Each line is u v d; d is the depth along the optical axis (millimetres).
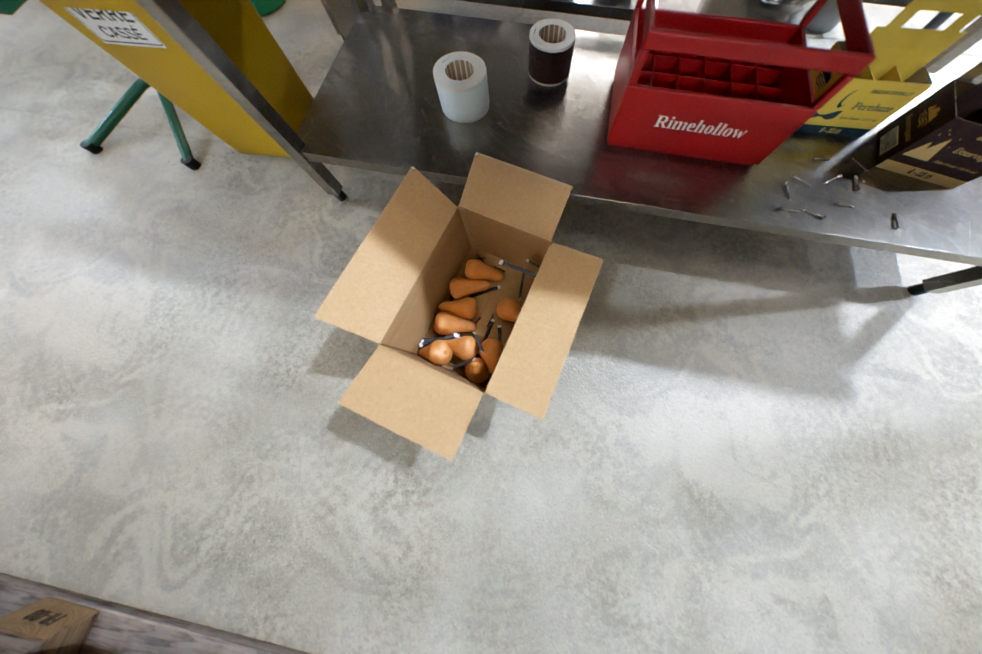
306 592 626
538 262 766
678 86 645
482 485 684
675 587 626
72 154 975
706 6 982
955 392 742
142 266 853
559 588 627
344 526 661
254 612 616
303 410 735
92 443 714
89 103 1043
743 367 762
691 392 744
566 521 663
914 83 605
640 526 659
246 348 781
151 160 967
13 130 1007
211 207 912
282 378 758
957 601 618
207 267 852
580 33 850
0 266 855
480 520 664
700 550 646
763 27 639
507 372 549
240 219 899
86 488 685
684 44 496
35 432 722
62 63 1103
